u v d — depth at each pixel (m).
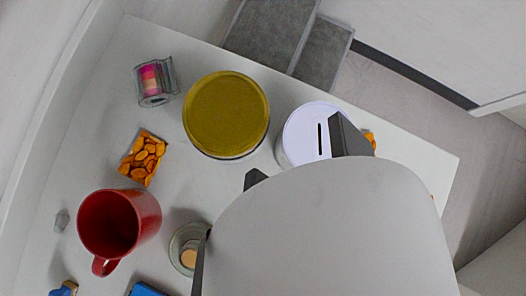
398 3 0.967
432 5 0.895
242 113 0.307
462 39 0.971
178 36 0.456
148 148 0.423
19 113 0.354
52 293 0.362
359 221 0.059
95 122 0.439
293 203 0.067
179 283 0.425
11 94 0.327
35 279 0.413
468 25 0.892
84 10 0.397
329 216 0.061
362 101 1.392
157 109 0.445
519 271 1.047
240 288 0.061
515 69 0.954
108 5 0.403
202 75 0.452
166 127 0.443
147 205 0.379
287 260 0.059
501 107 1.209
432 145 0.460
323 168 0.072
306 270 0.055
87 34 0.388
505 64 0.962
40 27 0.329
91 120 0.439
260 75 0.456
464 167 1.390
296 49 0.901
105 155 0.436
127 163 0.421
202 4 0.846
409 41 1.142
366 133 0.447
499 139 1.414
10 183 0.357
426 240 0.056
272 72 0.457
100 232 0.382
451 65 1.149
